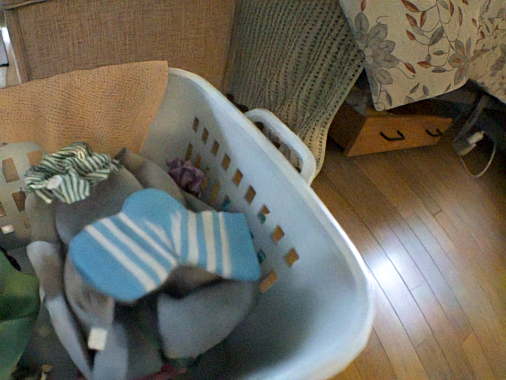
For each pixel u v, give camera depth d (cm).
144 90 37.7
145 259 23.8
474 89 49.2
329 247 21.8
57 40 47.3
